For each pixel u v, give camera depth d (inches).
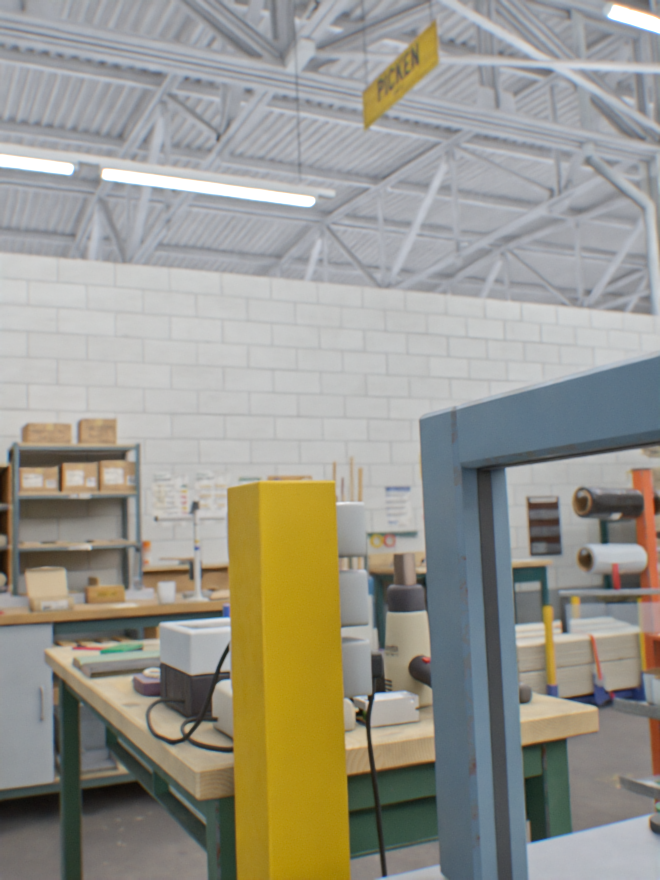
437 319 322.05
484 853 35.71
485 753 36.28
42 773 145.88
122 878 120.97
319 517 40.99
